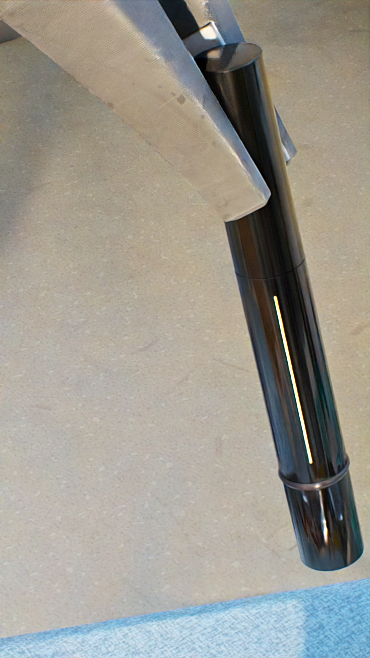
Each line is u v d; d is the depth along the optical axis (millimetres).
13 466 1873
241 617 552
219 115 340
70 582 1742
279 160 353
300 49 2608
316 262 2182
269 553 1782
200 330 2067
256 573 1759
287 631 548
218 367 2014
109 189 2297
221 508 1831
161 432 1923
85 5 319
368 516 1828
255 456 1896
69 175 2321
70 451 1894
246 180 344
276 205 355
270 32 2646
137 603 1722
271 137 350
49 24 323
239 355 2032
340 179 2332
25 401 1957
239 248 361
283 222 358
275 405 380
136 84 333
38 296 2110
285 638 545
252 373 2007
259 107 345
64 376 1993
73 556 1770
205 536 1798
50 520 1810
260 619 551
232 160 342
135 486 1854
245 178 344
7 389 1973
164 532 1801
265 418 1946
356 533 400
